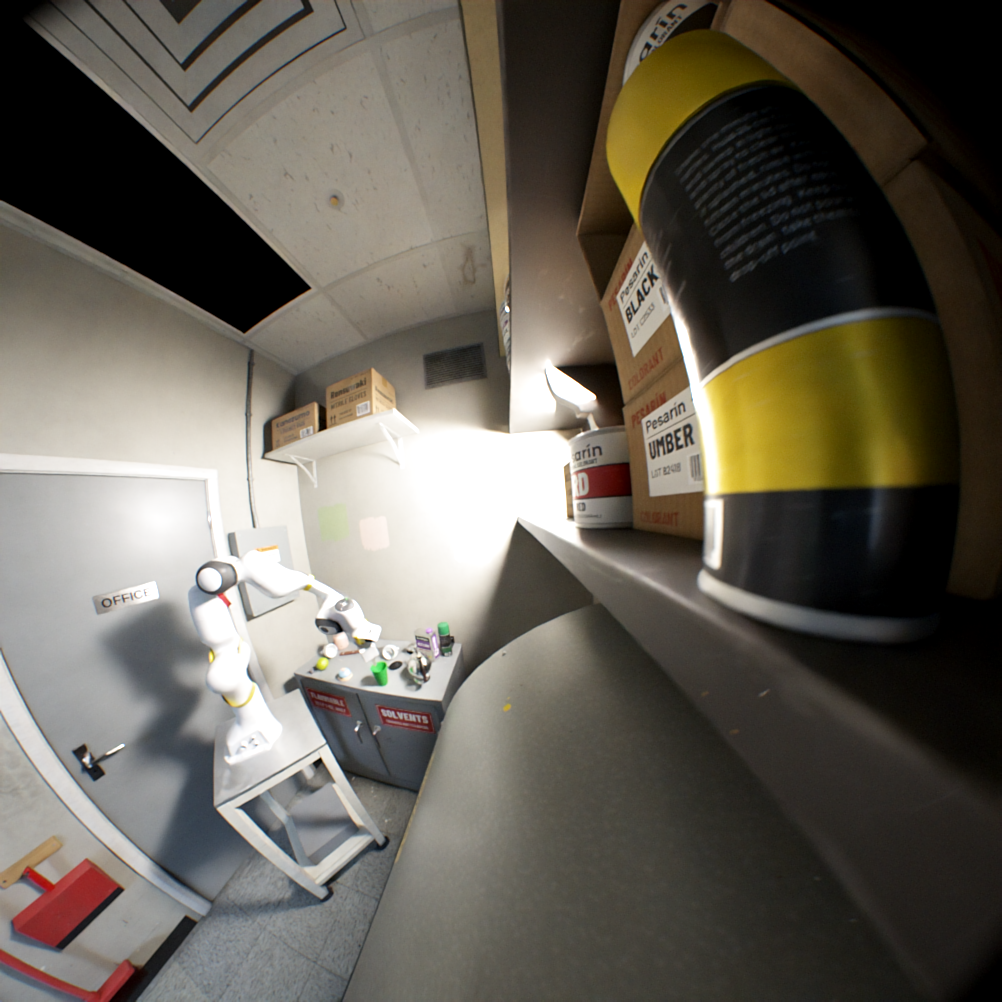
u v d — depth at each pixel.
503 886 0.060
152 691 0.454
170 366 0.533
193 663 0.638
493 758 0.149
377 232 0.515
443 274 0.760
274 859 0.348
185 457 0.670
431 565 1.264
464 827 0.105
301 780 0.965
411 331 1.093
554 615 1.181
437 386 1.112
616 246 0.165
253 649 0.943
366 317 0.947
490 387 1.075
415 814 0.160
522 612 1.210
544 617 1.192
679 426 0.127
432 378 1.109
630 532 0.201
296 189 0.291
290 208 0.341
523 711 0.178
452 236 0.577
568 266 0.230
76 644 0.260
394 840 0.727
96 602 0.340
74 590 0.280
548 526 0.351
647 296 0.115
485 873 0.070
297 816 0.619
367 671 1.057
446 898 0.064
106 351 0.292
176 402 0.594
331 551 1.379
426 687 0.934
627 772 0.087
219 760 0.428
